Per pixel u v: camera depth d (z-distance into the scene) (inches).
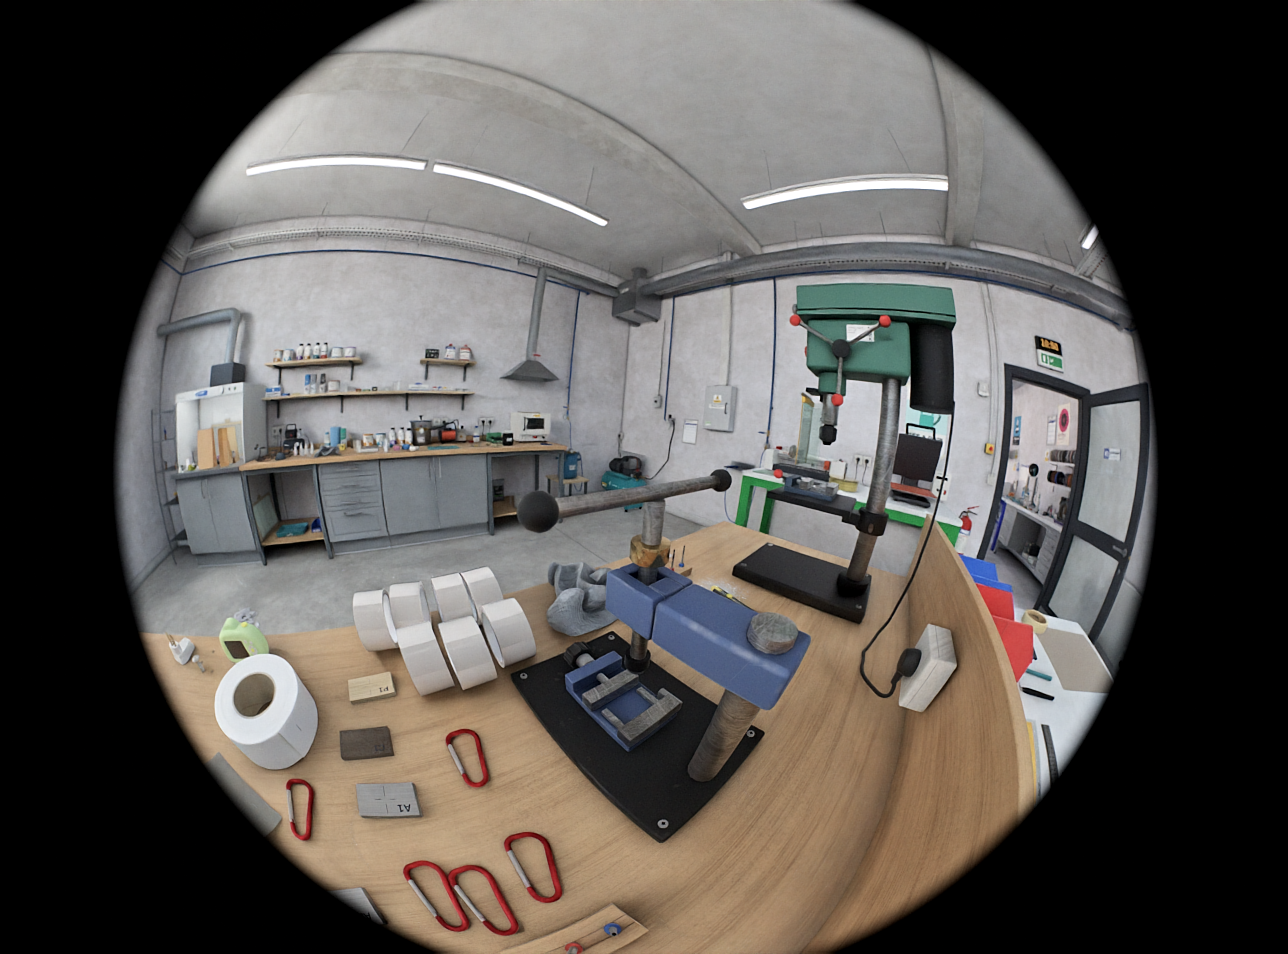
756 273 105.97
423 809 3.73
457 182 57.43
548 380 133.51
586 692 10.58
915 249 45.86
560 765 7.86
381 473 74.33
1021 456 85.27
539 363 121.87
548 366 138.39
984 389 46.79
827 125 26.40
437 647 9.87
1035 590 39.33
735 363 121.09
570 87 26.72
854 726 8.49
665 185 63.75
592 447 167.65
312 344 59.53
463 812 4.38
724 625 6.64
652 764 7.91
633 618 8.32
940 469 63.84
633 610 8.29
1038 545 52.31
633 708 10.57
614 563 27.19
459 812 4.31
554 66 18.61
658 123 41.23
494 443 113.66
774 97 23.61
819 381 21.76
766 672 5.15
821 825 3.85
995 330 38.43
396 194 51.08
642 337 160.93
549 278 125.63
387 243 67.75
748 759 8.22
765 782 6.82
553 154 53.67
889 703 9.05
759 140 41.15
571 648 13.11
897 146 20.51
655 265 136.21
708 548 31.97
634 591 8.19
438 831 3.08
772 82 18.81
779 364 106.33
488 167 54.13
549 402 143.32
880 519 18.32
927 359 13.73
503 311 115.24
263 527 44.17
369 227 54.16
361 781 3.33
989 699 2.42
